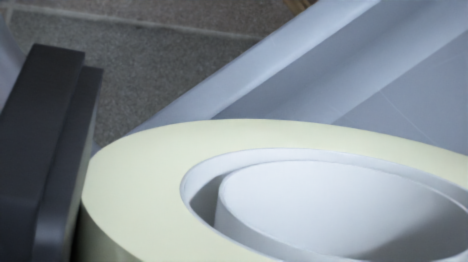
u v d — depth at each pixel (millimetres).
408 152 139
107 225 106
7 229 79
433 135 198
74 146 93
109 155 124
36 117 94
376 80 201
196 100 184
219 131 136
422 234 129
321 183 132
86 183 115
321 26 183
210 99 183
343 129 144
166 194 115
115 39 1156
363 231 133
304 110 201
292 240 134
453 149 196
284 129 141
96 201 111
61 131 93
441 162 137
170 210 112
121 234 105
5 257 80
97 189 114
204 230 108
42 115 94
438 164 136
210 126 138
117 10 1163
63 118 95
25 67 105
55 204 82
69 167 89
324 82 199
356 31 188
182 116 183
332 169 132
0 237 80
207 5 1146
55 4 1177
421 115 199
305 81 195
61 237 81
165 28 1151
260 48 184
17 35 1177
